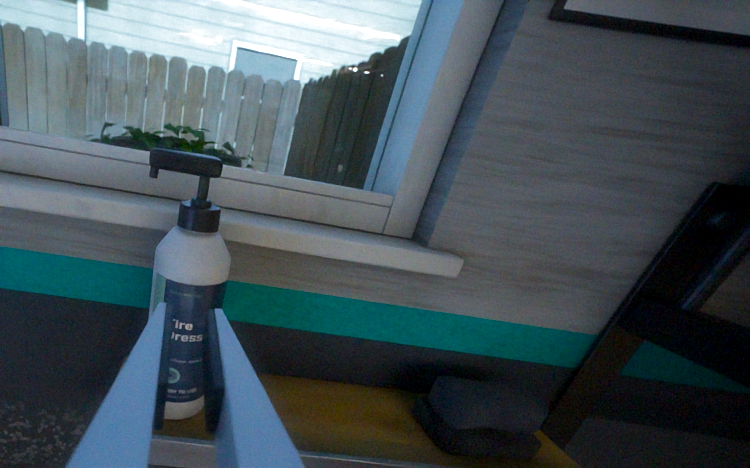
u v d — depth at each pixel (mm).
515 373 452
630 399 471
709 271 369
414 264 369
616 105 337
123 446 53
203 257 288
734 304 421
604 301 416
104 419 57
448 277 399
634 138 349
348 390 436
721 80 333
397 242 386
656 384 463
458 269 372
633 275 404
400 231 409
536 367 449
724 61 328
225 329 90
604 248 391
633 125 344
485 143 346
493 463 367
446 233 380
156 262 302
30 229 367
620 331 424
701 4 308
